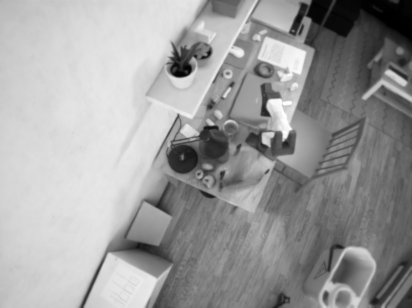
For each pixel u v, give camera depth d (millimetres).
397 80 2070
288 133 1157
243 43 1748
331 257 1808
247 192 1480
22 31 373
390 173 2323
